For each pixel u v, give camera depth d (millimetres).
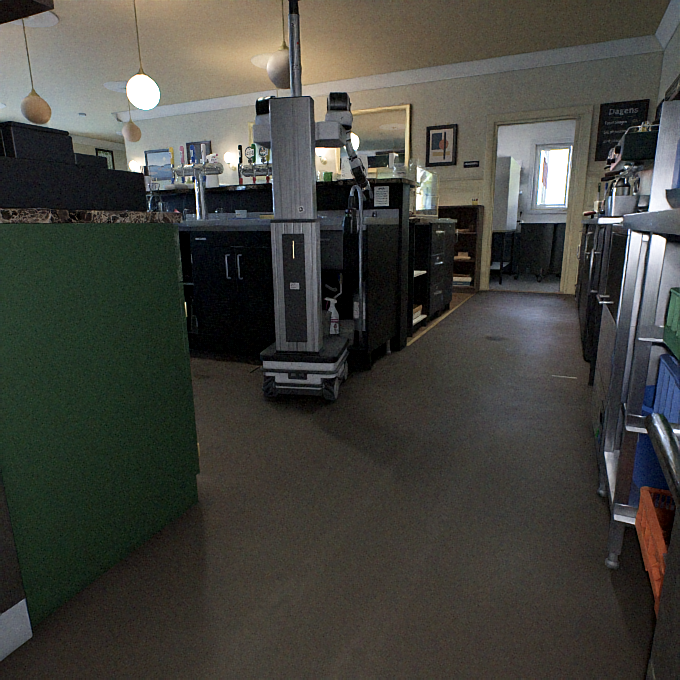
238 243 3086
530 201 8520
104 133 10079
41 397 1059
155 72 6139
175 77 6354
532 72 5694
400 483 1677
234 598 1167
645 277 1082
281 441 2014
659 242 1053
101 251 1165
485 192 6183
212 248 3179
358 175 2782
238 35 4978
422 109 6292
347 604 1145
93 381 1176
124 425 1274
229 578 1234
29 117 4527
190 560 1302
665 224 814
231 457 1879
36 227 1017
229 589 1197
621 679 950
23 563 1055
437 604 1142
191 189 3755
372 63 5890
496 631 1065
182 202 3929
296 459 1857
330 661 996
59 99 7375
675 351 938
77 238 1104
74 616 1119
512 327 4160
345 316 3546
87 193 1194
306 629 1076
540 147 8369
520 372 2906
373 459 1850
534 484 1661
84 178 1183
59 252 1068
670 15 4494
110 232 1183
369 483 1679
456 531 1412
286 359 2405
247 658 1005
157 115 8012
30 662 1002
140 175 1336
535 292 6212
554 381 2734
